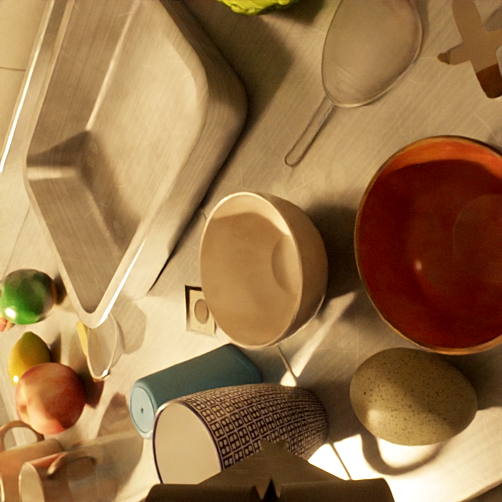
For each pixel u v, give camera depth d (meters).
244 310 0.492
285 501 0.111
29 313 0.804
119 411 0.734
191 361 0.525
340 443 0.466
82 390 0.779
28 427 0.867
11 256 0.980
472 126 0.368
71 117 0.719
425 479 0.409
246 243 0.501
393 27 0.388
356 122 0.434
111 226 0.718
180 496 0.112
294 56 0.476
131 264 0.560
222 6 0.538
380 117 0.418
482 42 0.343
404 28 0.388
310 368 0.485
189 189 0.544
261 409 0.423
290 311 0.473
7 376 1.032
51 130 0.722
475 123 0.366
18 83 0.761
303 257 0.406
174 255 0.622
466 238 0.363
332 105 0.445
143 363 0.684
